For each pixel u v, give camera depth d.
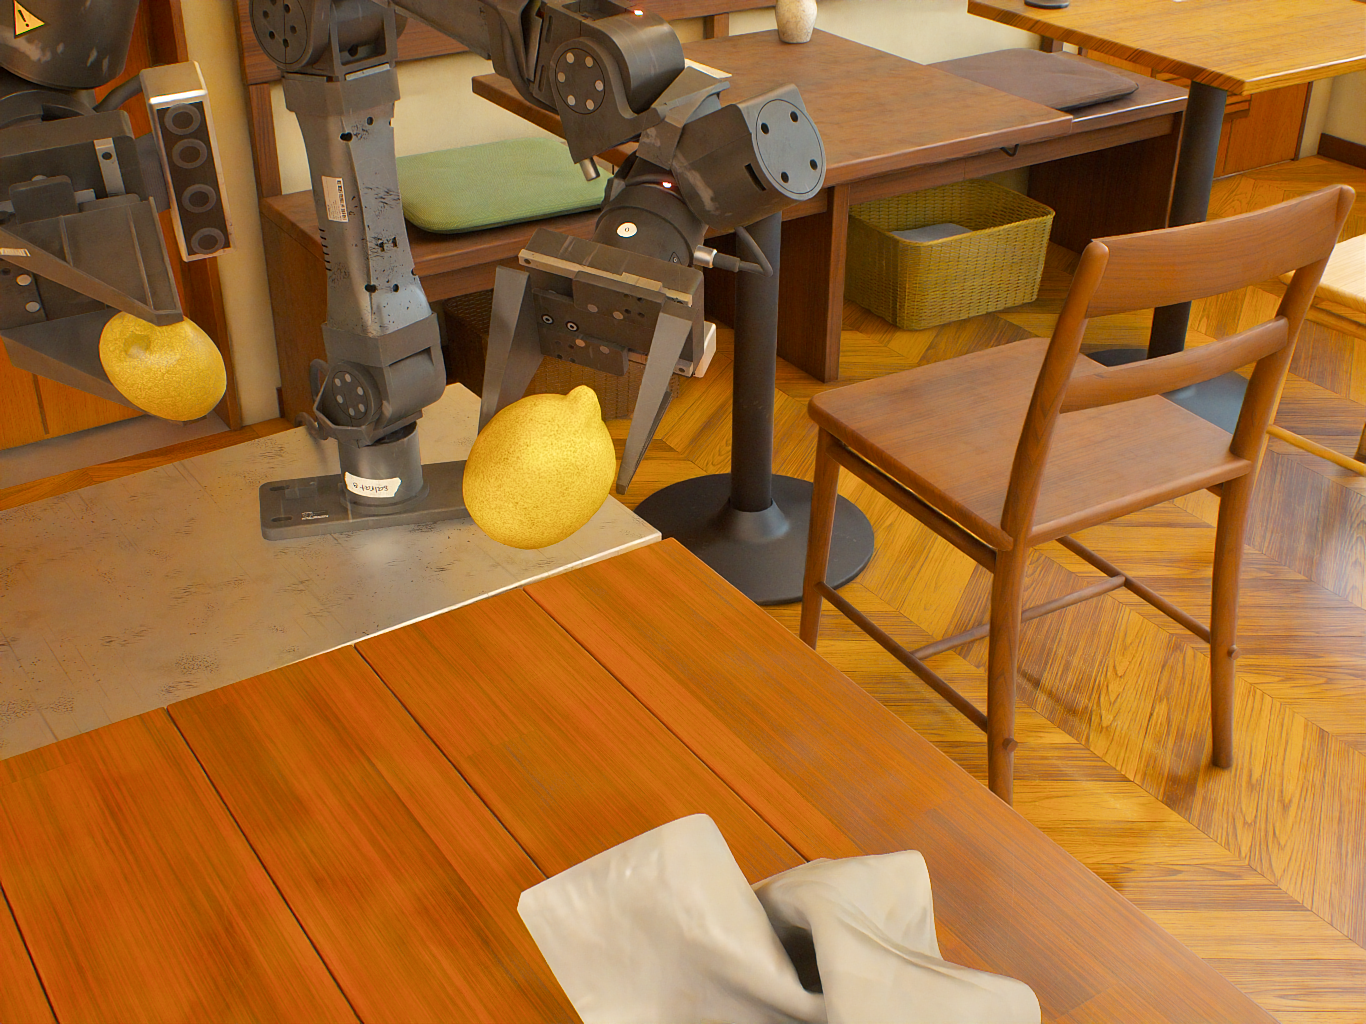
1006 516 1.748
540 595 1.092
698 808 0.905
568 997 0.757
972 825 0.894
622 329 0.891
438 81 2.841
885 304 3.332
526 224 2.602
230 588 1.144
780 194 0.874
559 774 0.930
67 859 0.863
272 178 2.703
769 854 0.873
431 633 1.052
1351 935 1.836
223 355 2.824
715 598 1.091
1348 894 1.894
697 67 2.339
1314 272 1.754
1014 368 2.118
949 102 2.201
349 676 1.010
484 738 0.958
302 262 2.624
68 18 0.666
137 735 0.957
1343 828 1.996
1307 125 4.297
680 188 0.905
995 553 1.811
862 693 0.999
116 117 0.653
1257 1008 0.779
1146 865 1.937
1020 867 0.865
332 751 0.946
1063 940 0.818
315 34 1.023
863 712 0.983
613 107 0.899
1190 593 2.460
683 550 1.144
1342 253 2.497
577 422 0.837
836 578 2.462
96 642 1.084
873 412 2.003
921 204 3.498
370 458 1.196
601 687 1.003
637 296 0.859
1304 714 2.198
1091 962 0.805
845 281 3.439
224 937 0.815
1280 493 2.733
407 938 0.816
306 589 1.143
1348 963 1.798
